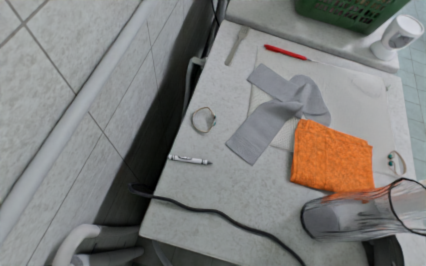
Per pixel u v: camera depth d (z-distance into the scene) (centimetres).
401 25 60.5
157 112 78.7
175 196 41.6
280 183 45.9
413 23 61.8
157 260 109.3
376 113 57.9
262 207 43.2
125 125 54.6
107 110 43.7
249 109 52.2
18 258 31.7
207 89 53.0
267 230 41.6
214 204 42.0
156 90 70.0
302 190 46.0
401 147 54.8
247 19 66.2
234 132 49.2
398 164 52.2
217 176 44.4
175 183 42.6
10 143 24.8
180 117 128.5
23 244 31.8
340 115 56.0
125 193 70.9
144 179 89.6
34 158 26.5
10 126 24.2
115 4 35.9
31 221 32.0
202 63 66.4
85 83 32.2
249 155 47.2
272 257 39.7
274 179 46.0
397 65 67.9
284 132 51.0
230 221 40.8
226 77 55.5
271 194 44.6
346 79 61.7
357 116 56.5
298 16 70.4
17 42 22.1
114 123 48.4
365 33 70.8
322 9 66.5
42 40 24.8
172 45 72.2
